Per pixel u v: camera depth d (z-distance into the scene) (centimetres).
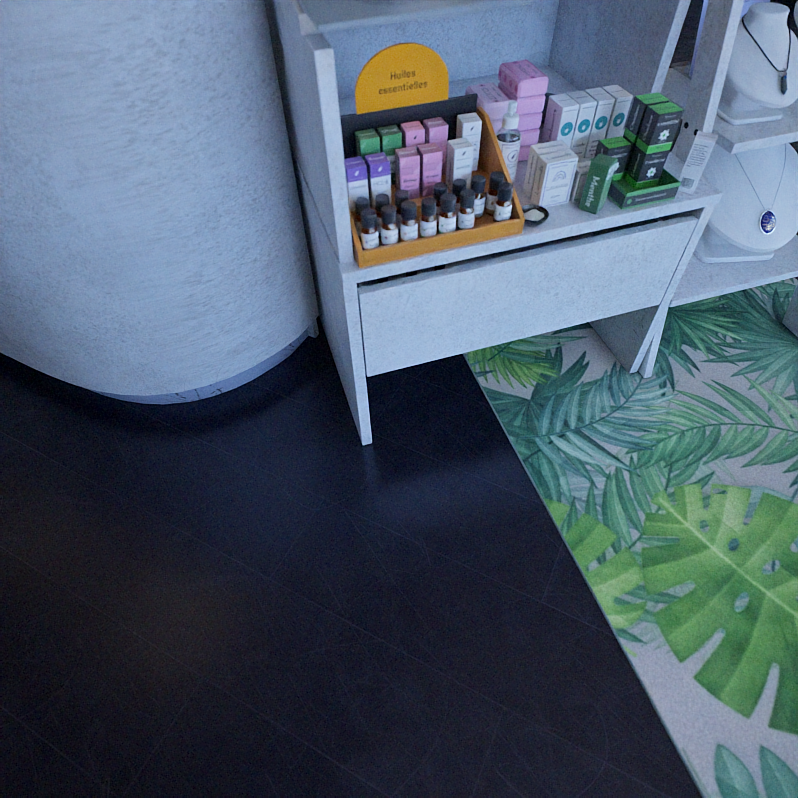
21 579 101.9
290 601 98.1
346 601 97.9
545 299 100.6
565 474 112.5
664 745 83.1
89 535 107.1
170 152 84.0
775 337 135.2
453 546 103.8
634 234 95.0
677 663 89.9
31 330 108.8
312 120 74.9
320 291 122.7
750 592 96.7
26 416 126.0
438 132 86.8
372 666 91.1
